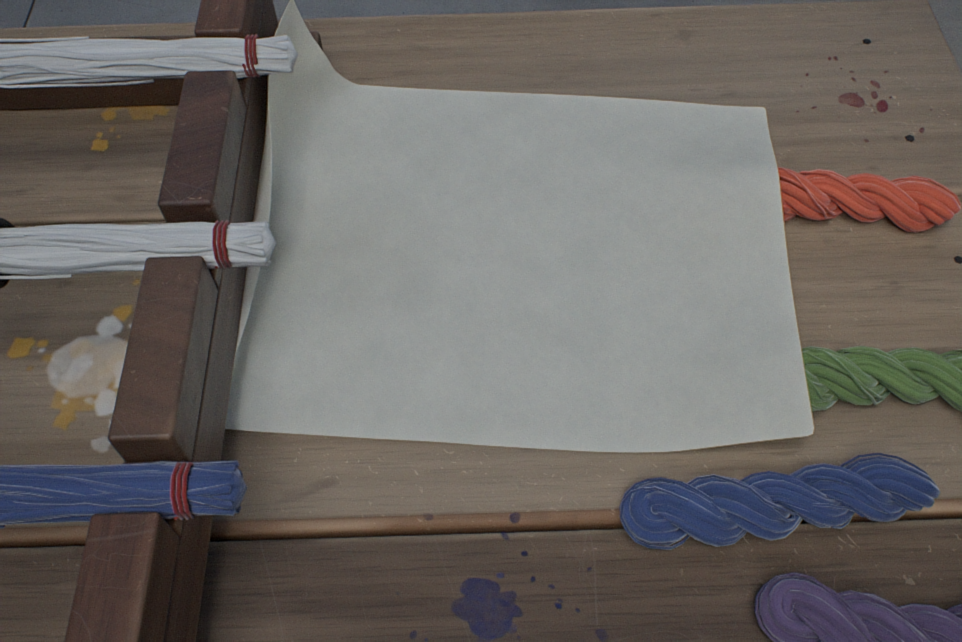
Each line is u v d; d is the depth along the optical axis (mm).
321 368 450
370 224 499
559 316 463
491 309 466
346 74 565
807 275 475
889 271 476
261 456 425
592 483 415
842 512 389
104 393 444
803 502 384
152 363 346
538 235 492
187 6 1785
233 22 452
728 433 412
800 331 457
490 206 503
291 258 487
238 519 409
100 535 309
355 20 592
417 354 453
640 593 388
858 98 544
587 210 500
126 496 317
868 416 431
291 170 516
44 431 434
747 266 464
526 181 513
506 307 467
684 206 485
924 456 419
